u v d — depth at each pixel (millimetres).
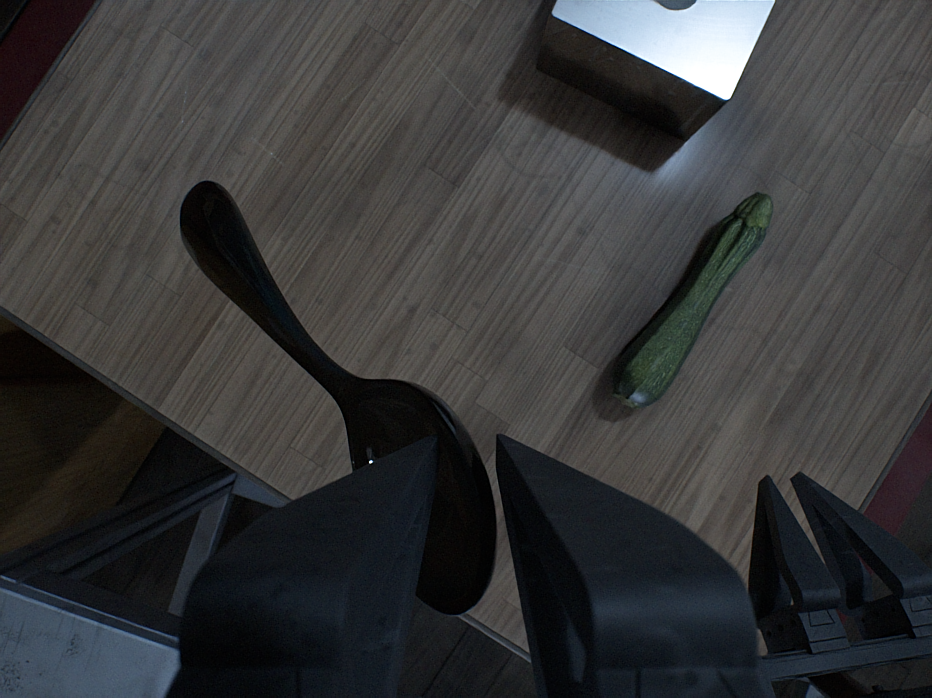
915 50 435
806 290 431
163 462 1116
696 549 76
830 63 434
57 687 465
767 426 429
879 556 279
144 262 424
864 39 434
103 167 425
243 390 424
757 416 429
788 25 434
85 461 829
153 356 423
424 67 429
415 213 428
